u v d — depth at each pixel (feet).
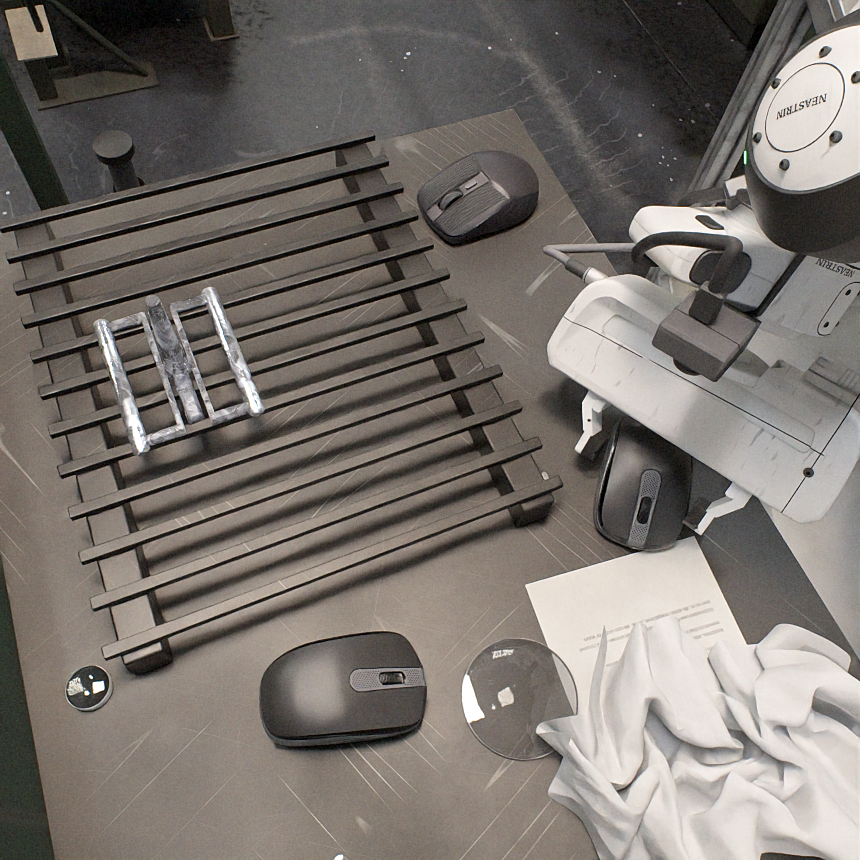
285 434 1.903
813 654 1.599
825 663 1.552
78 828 1.496
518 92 6.375
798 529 3.862
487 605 1.744
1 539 1.741
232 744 1.580
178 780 1.544
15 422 1.872
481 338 1.925
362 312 2.082
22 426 1.868
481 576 1.773
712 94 6.516
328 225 2.209
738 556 1.835
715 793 1.529
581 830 1.550
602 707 1.603
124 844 1.489
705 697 1.536
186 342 1.846
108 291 2.060
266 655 1.664
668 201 5.933
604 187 5.956
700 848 1.537
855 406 1.545
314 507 1.823
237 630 1.684
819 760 1.608
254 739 1.587
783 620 1.772
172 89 6.136
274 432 1.904
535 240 2.233
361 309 2.086
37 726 1.572
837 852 1.447
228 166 2.128
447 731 1.618
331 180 2.150
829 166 1.016
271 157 2.153
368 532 1.803
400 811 1.545
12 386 1.915
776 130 1.076
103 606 1.575
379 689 1.552
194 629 1.679
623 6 6.972
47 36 4.317
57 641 1.649
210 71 6.255
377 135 6.052
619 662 1.640
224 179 2.262
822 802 1.486
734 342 1.244
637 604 1.766
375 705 1.534
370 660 1.573
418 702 1.591
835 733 1.584
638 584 1.787
